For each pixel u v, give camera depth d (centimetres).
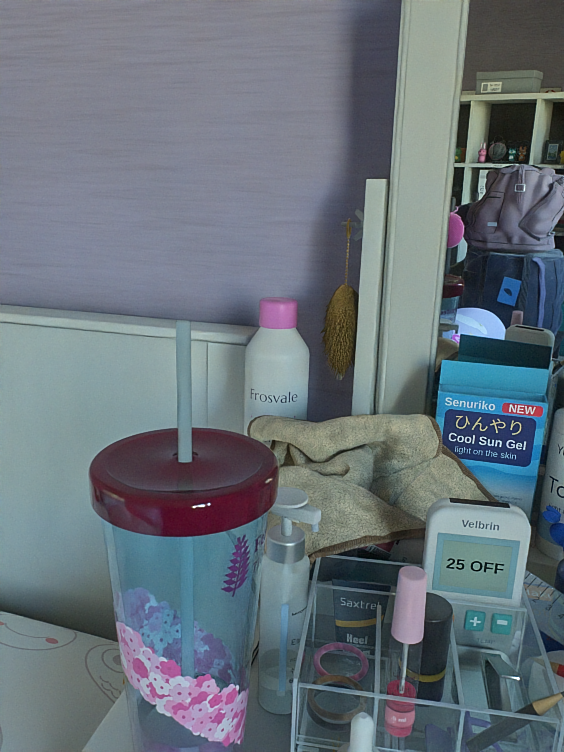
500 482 57.2
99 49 74.9
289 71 69.9
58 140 79.2
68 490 85.5
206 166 75.1
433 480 56.2
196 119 74.0
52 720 67.6
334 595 43.6
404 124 58.1
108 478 33.7
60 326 78.5
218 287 78.7
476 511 39.1
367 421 52.8
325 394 78.6
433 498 54.6
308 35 68.4
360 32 67.0
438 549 40.0
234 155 73.9
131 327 75.9
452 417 56.8
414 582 32.1
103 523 35.0
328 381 78.1
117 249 80.9
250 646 38.4
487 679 38.5
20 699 68.8
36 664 74.0
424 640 35.9
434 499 54.6
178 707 36.4
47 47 76.5
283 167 72.8
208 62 71.9
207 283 78.9
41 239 83.5
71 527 87.0
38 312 81.2
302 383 64.7
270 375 63.2
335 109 69.7
